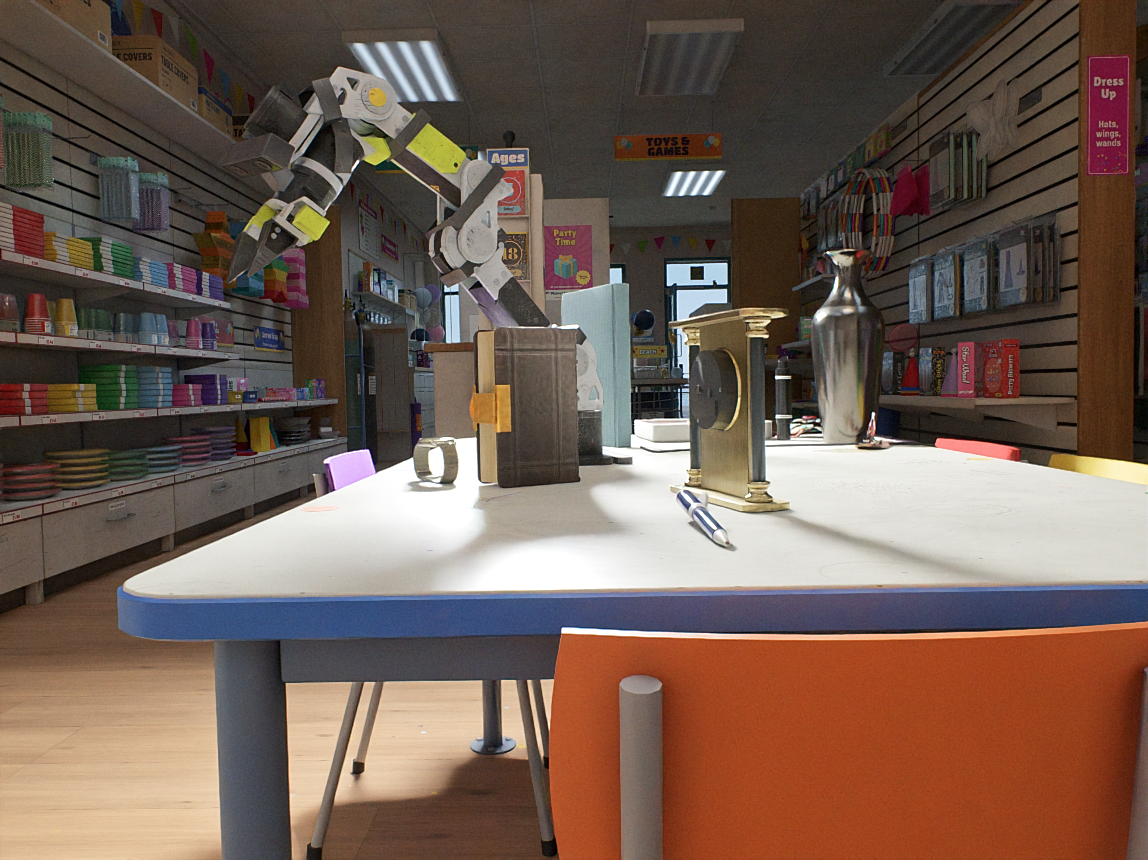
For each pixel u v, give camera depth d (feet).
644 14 18.158
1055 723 1.279
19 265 10.831
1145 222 16.449
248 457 16.557
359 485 3.136
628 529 2.063
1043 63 11.464
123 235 14.657
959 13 17.823
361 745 5.442
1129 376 10.715
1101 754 1.306
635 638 1.270
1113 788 1.327
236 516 16.191
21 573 9.720
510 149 11.240
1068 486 2.696
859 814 1.305
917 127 15.781
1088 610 1.443
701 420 2.540
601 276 16.961
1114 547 1.729
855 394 4.579
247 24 18.250
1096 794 1.324
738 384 2.416
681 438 5.059
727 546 1.823
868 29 19.173
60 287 12.859
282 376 22.246
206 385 15.646
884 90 23.241
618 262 42.680
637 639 1.270
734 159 30.108
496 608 1.463
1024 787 1.303
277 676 1.665
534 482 3.002
